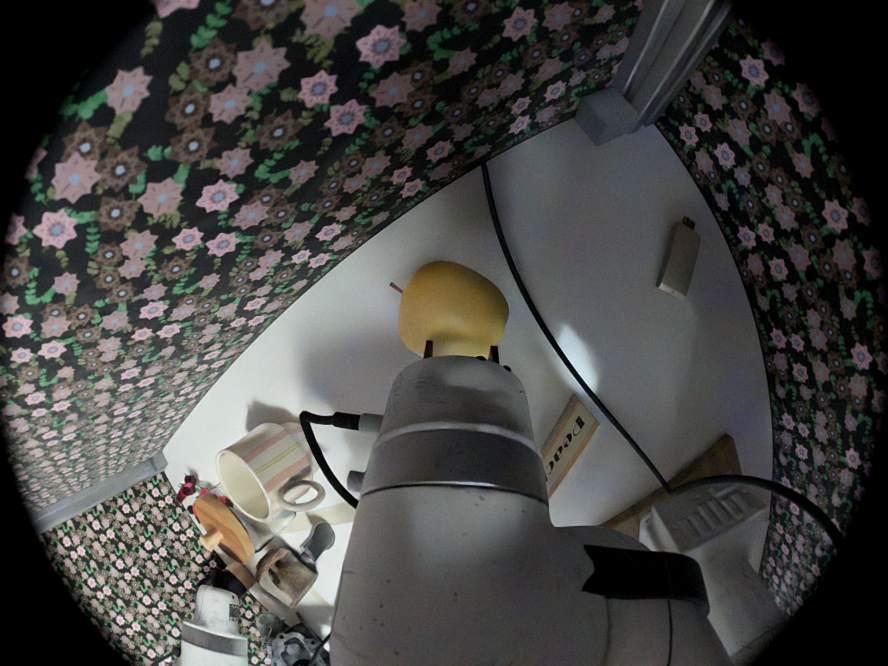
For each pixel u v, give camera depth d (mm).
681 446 209
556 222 214
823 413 89
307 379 290
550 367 232
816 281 80
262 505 241
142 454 358
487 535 66
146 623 170
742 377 184
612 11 69
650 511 208
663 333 204
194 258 124
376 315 261
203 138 68
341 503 307
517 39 91
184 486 350
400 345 260
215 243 127
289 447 251
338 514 312
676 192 181
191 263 125
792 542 108
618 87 146
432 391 123
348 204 181
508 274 230
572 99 163
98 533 209
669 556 55
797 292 105
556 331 227
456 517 69
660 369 208
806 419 114
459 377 129
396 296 254
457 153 187
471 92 126
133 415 213
